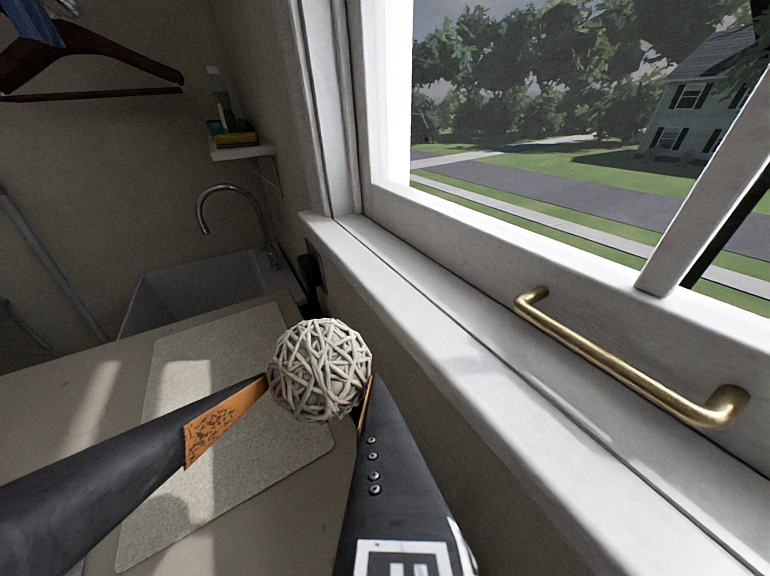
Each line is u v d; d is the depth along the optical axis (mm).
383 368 452
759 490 122
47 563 65
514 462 141
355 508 66
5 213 894
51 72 801
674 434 143
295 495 383
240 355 601
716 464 131
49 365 606
